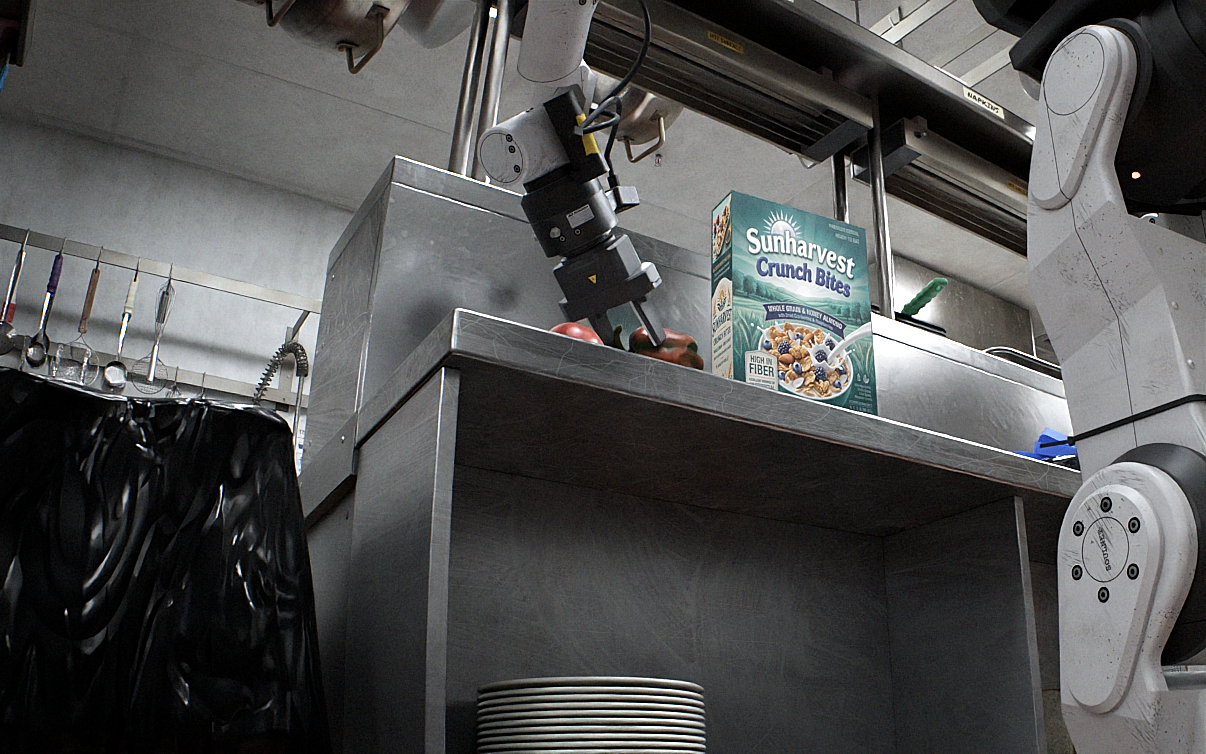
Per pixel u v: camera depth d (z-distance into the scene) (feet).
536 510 3.841
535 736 2.950
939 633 4.704
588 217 3.493
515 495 3.795
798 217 4.304
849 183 13.055
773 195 13.189
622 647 3.938
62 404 2.329
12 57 3.535
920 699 4.717
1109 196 2.312
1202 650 2.058
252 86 9.852
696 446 3.664
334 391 3.818
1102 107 2.333
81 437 2.365
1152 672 2.006
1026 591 4.405
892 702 4.832
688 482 4.054
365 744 2.912
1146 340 2.296
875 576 4.981
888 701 4.817
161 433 2.506
